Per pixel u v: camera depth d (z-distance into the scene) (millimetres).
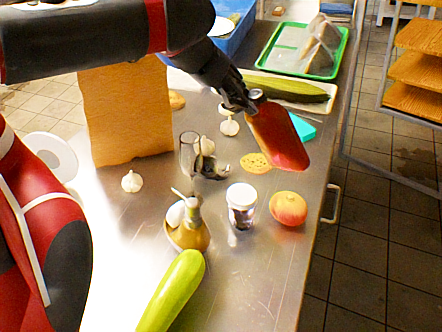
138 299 953
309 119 1396
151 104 1266
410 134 2537
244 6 2138
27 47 478
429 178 2239
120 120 1266
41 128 2926
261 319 892
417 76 2597
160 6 562
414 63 2725
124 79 1199
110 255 1055
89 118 1232
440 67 2659
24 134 2886
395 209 2090
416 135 2526
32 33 481
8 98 3306
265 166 1250
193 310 921
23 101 3248
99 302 956
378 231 1993
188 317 909
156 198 1199
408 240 1942
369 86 2995
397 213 2070
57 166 1240
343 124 2322
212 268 1000
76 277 627
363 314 1685
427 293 1735
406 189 2189
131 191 1215
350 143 2515
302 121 1394
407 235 1964
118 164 1334
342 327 1650
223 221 1111
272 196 1168
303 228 1072
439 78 2559
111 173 1303
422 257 1867
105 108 1229
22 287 603
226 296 940
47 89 3367
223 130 1398
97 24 515
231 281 969
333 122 1415
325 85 1580
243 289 950
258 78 1614
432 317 1657
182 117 1514
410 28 2667
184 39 587
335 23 3391
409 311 1682
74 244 643
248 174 1246
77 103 3153
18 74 488
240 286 957
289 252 1018
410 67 2690
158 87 1234
